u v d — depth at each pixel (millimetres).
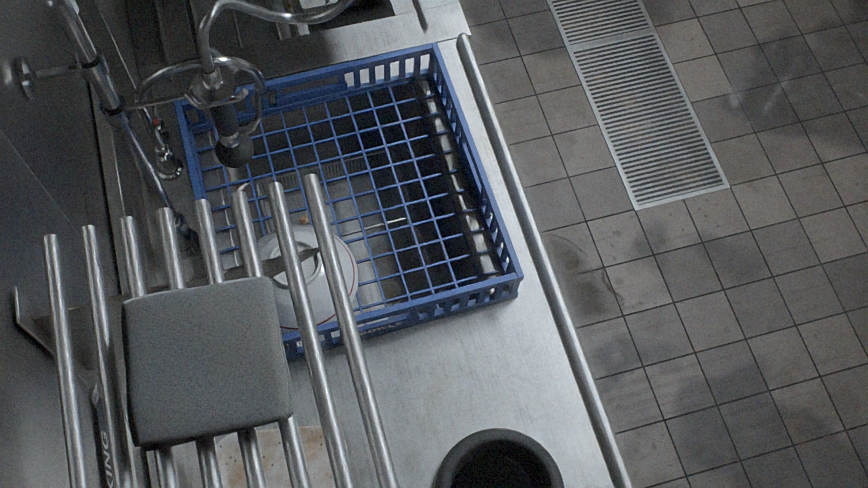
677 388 2425
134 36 1835
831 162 2727
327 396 873
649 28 2923
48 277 920
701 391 2423
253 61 1815
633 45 2895
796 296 2542
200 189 1594
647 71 2854
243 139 1397
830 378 2444
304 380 1542
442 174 1703
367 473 1478
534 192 2667
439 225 1940
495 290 1555
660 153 2729
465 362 1560
